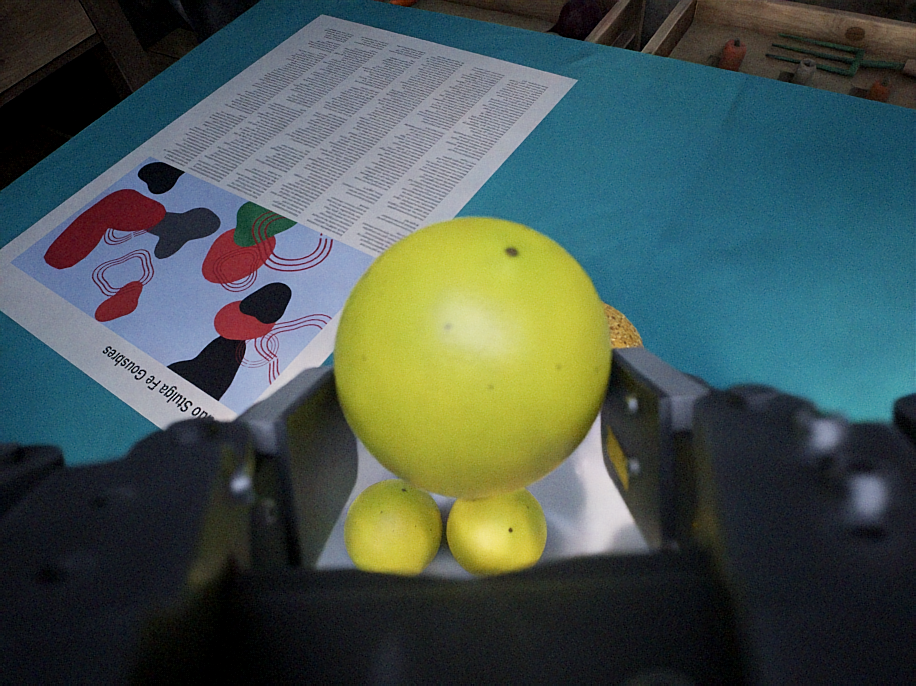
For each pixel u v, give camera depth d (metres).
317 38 0.610
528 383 0.079
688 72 0.516
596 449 0.286
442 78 0.546
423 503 0.268
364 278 0.091
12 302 0.435
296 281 0.419
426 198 0.455
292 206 0.464
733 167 0.442
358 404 0.087
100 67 1.594
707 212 0.419
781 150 0.448
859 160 0.434
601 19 1.021
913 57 0.866
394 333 0.081
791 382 0.338
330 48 0.596
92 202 0.493
